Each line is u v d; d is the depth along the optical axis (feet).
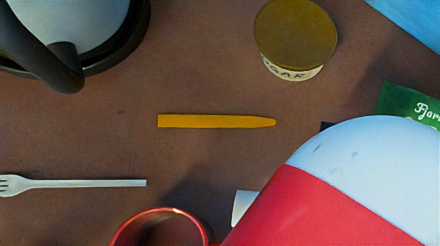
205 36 1.708
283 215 0.357
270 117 1.739
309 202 0.363
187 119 1.616
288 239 0.350
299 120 1.779
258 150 1.699
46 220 1.416
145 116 1.578
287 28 1.628
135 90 1.583
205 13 1.725
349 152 0.385
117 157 1.522
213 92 1.679
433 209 0.402
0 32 0.963
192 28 1.696
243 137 1.687
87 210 1.461
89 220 1.458
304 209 0.360
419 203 0.398
